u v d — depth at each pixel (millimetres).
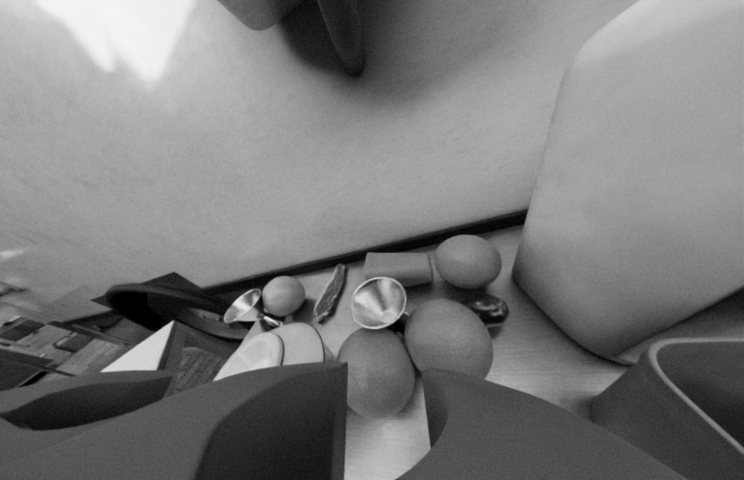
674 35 51
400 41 156
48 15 156
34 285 627
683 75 52
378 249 329
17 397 89
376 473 113
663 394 56
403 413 135
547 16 139
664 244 68
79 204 323
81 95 200
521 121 190
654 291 76
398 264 223
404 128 204
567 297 123
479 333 114
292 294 257
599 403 92
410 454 115
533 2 135
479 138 204
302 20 151
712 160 51
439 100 184
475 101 181
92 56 175
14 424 86
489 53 157
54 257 469
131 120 216
